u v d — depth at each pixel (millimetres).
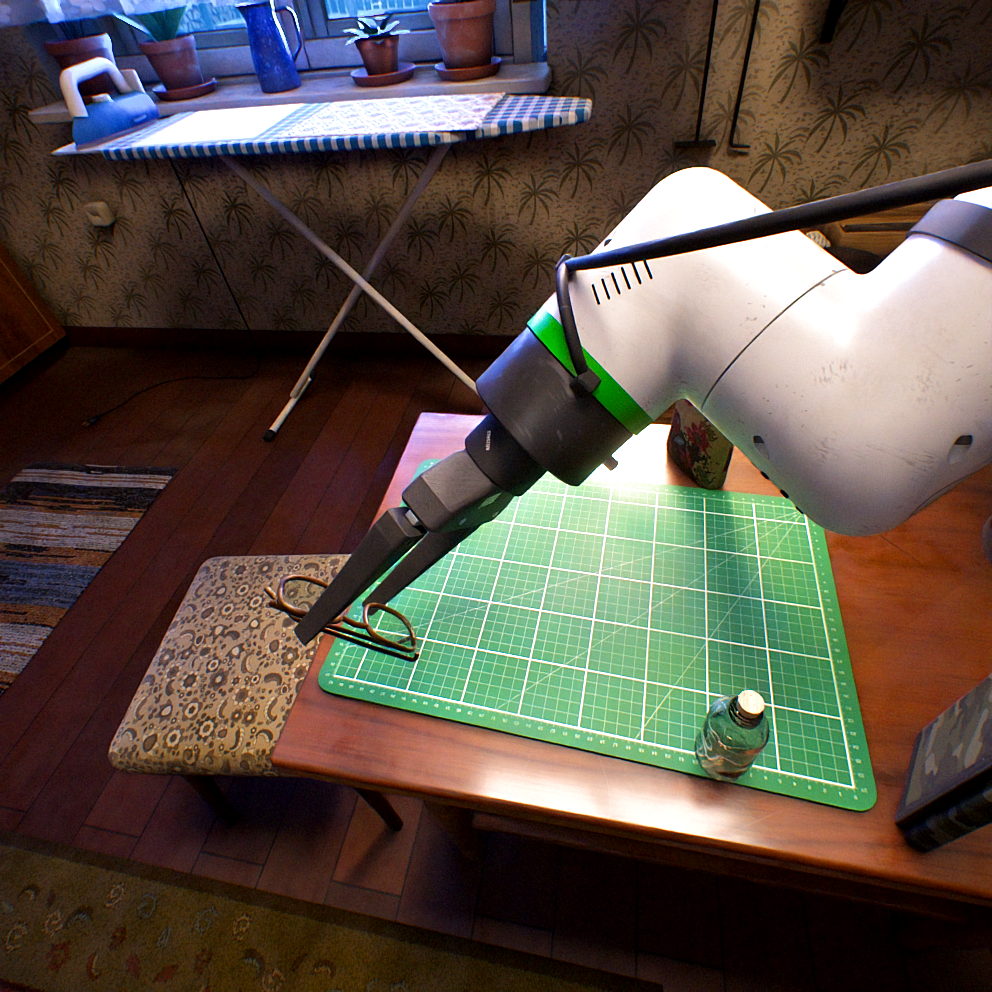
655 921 884
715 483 601
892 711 436
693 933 870
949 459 248
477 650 500
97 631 1363
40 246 2072
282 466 1733
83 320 2298
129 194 1854
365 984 858
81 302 2230
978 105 1299
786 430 274
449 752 443
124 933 930
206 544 1532
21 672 1301
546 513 606
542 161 1554
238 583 935
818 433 263
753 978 828
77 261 2090
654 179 1535
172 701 796
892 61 1272
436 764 438
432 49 1485
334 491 1635
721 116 1405
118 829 1047
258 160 1696
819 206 171
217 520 1593
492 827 787
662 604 516
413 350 2091
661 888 913
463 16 1263
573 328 305
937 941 748
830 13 1229
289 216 1402
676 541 565
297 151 1160
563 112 1114
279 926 918
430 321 1995
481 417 738
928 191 157
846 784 401
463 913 913
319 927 912
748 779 408
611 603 521
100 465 1810
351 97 1411
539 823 785
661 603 517
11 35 1571
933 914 682
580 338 312
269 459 1763
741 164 1471
